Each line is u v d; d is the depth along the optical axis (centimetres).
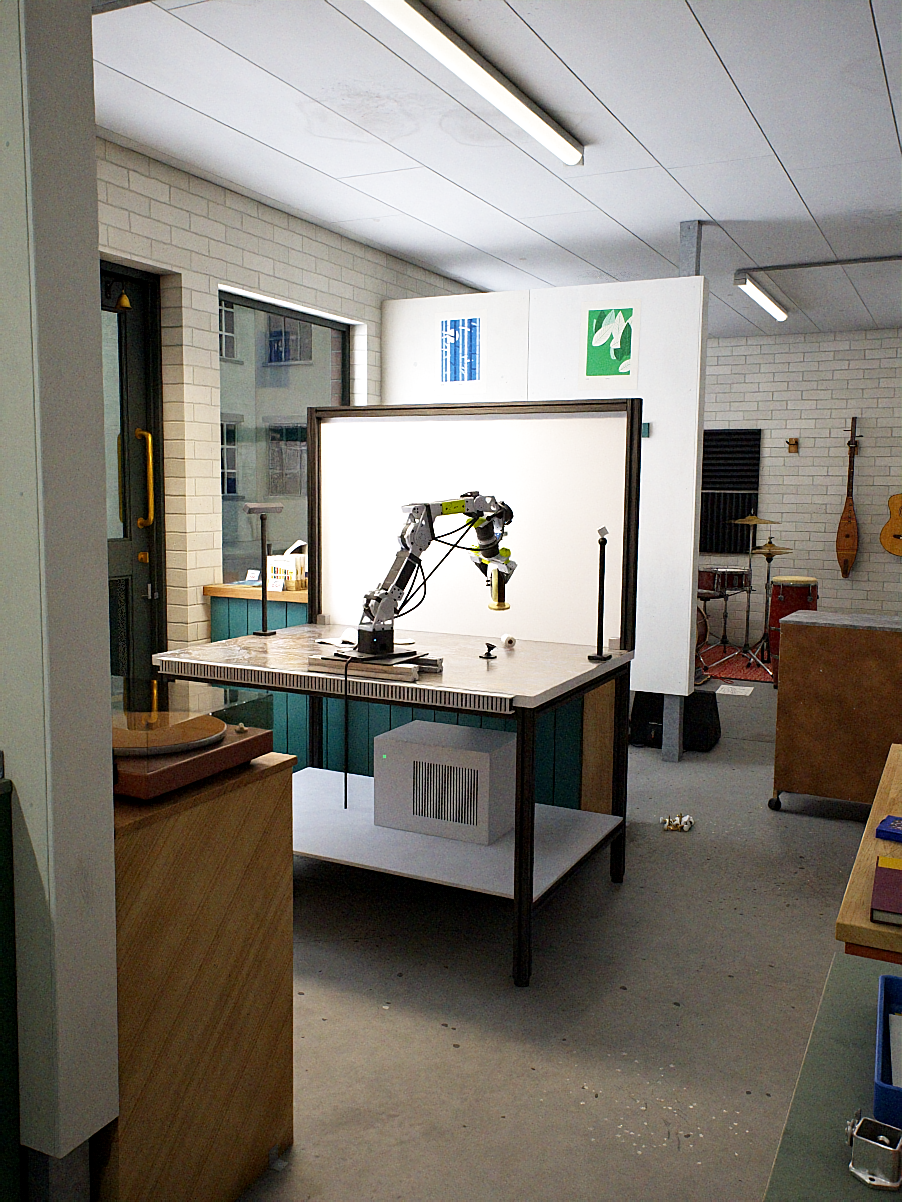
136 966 169.1
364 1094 230.9
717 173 408.9
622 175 412.6
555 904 335.2
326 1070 240.0
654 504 499.7
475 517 315.5
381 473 386.3
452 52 284.1
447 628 379.7
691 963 295.4
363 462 389.3
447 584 378.0
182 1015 180.1
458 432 370.5
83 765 155.4
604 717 390.3
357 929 314.9
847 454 828.0
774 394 848.2
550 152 384.8
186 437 424.0
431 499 377.8
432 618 382.1
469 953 299.8
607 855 379.8
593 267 586.3
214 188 431.1
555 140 354.7
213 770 185.1
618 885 351.7
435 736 337.7
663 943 307.9
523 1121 221.9
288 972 208.4
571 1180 203.6
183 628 432.6
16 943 156.4
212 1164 190.2
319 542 399.7
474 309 531.8
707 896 343.4
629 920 323.7
